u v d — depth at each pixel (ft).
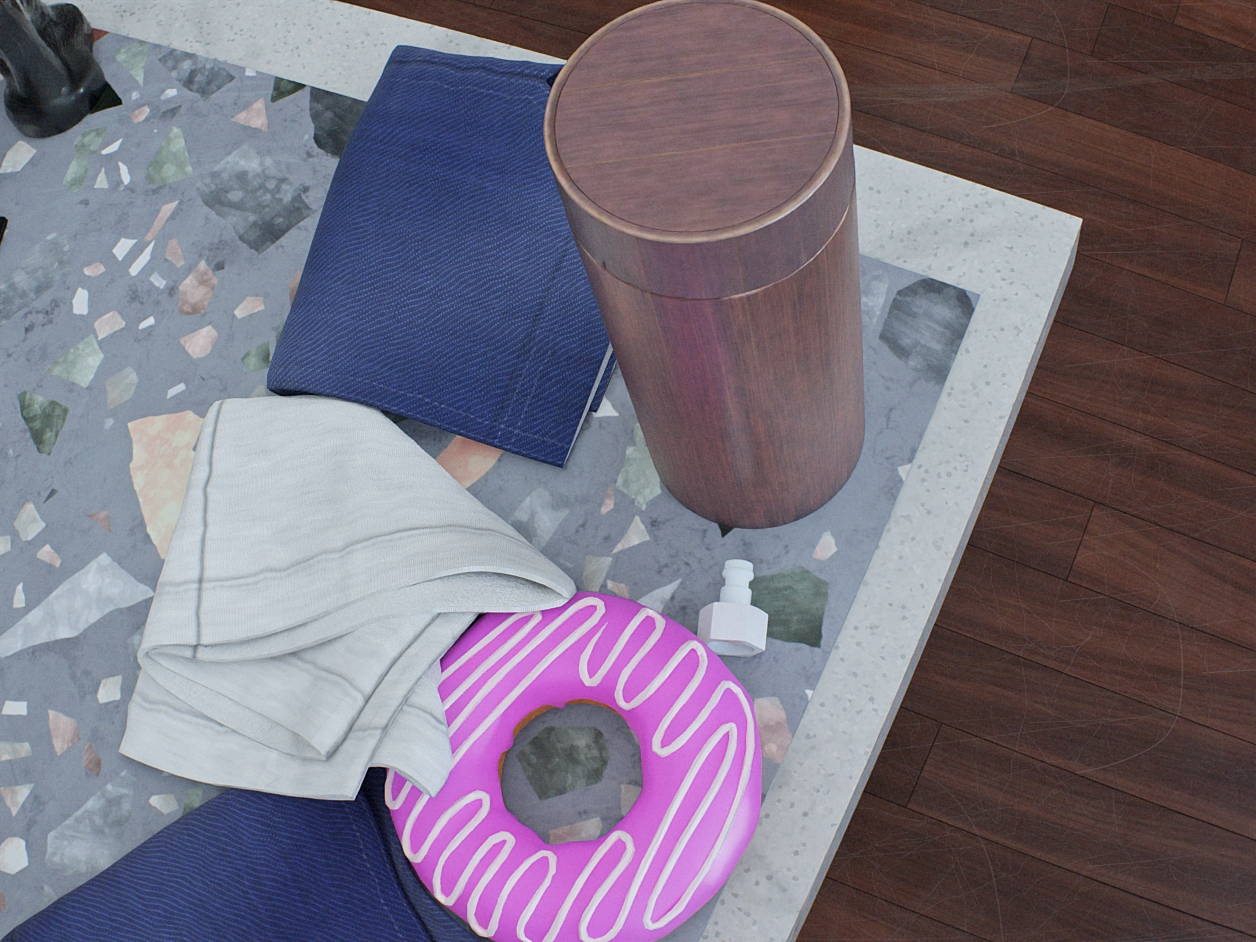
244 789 1.404
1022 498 4.591
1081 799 4.196
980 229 1.589
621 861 1.262
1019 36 5.275
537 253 1.617
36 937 1.366
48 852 1.461
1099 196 4.966
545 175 1.654
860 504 1.482
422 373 1.556
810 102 1.035
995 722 4.331
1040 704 4.329
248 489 1.516
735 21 1.073
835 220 1.069
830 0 5.459
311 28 1.848
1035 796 4.223
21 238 1.786
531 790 1.418
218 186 1.763
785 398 1.237
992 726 4.327
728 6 1.080
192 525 1.499
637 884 1.256
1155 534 4.475
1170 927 3.998
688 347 1.145
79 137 1.836
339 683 1.336
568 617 1.369
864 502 1.483
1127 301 4.797
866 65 5.316
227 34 1.870
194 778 1.442
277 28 1.859
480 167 1.660
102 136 1.830
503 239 1.625
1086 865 4.117
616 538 1.507
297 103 1.794
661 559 1.491
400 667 1.329
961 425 1.504
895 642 1.427
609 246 1.050
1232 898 3.996
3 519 1.628
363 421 1.519
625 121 1.052
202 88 1.832
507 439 1.537
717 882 1.280
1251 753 4.157
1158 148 5.007
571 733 1.435
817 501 1.466
